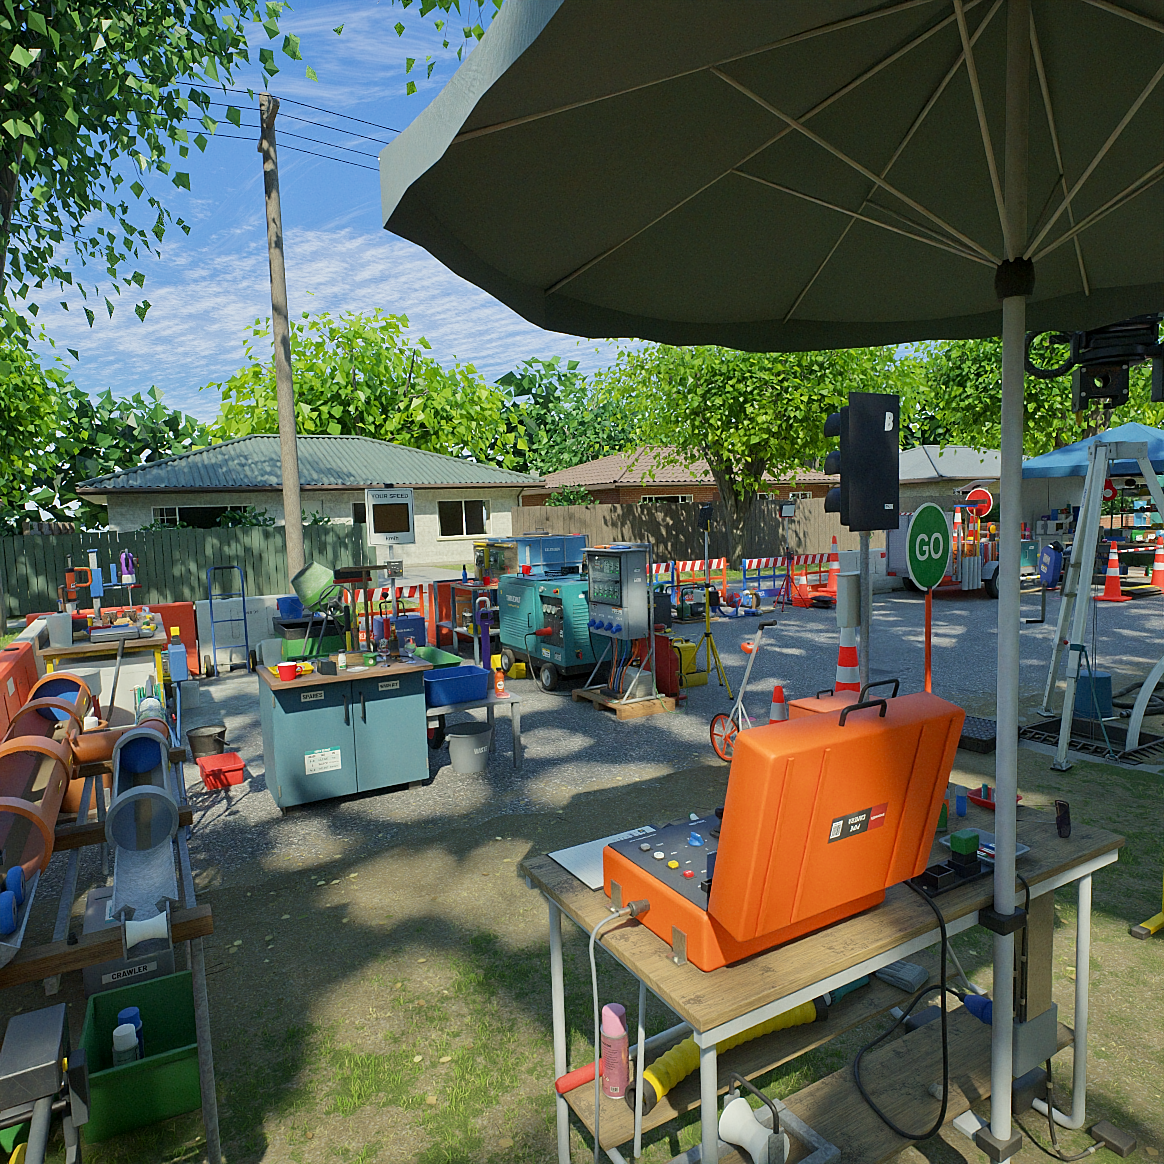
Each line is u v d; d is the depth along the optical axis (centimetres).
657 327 244.9
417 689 464.7
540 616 739.8
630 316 239.9
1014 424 153.7
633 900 159.6
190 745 531.3
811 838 131.4
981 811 209.9
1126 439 1403.3
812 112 173.5
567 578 758.4
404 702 461.3
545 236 181.0
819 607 1217.8
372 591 952.5
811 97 166.5
